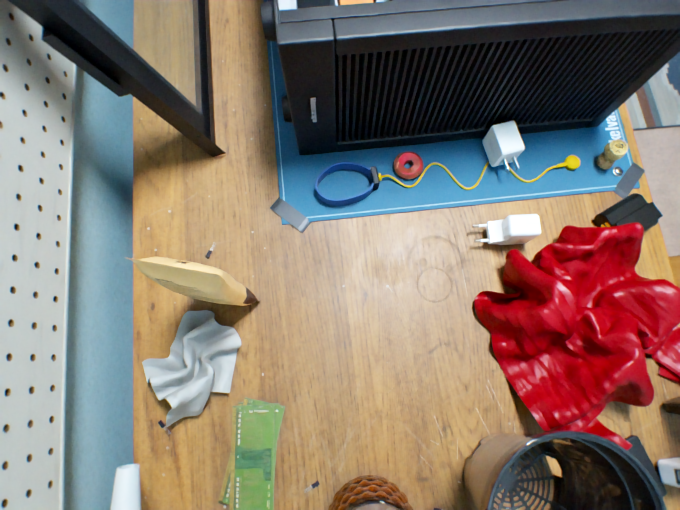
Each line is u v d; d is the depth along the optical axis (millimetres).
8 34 344
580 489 426
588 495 415
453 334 503
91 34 373
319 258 521
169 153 549
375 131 521
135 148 550
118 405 503
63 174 403
